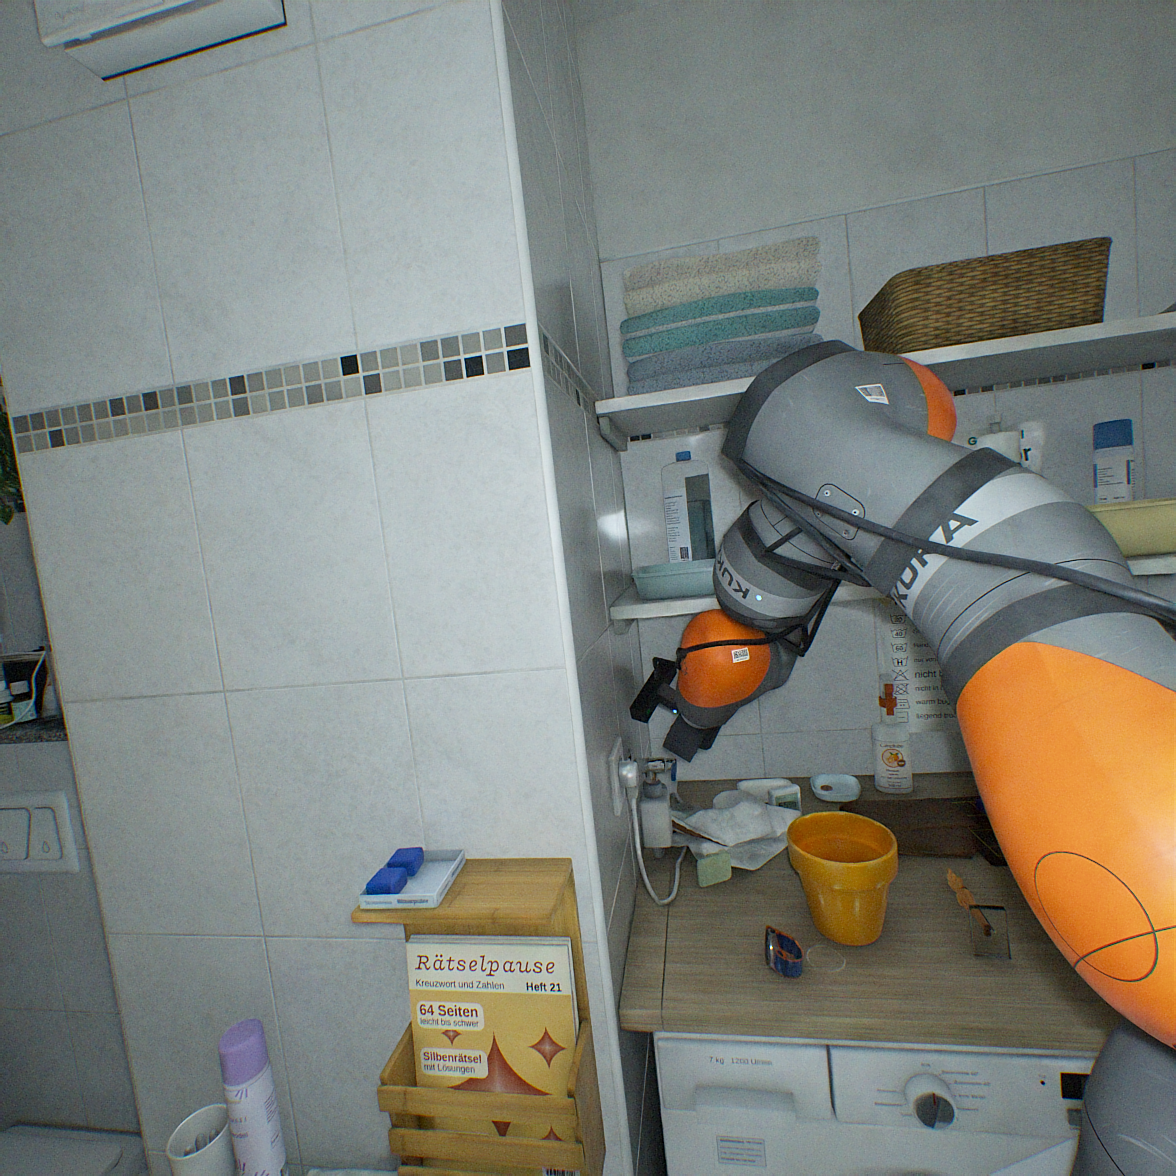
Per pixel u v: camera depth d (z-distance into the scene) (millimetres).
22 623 1343
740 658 786
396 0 630
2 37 716
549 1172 677
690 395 965
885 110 1147
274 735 747
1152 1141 319
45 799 1094
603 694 834
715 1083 746
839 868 747
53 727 1090
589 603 795
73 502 765
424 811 720
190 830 784
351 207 661
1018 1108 683
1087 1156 357
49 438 763
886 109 1146
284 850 761
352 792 735
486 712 693
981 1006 667
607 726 842
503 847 706
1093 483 1139
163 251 707
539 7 842
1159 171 1071
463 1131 697
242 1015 800
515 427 653
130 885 811
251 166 677
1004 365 972
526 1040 684
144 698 777
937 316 928
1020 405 1147
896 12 1127
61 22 626
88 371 742
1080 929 277
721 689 811
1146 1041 353
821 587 667
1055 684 314
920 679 1228
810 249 947
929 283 922
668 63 1206
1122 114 1081
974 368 969
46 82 712
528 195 664
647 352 1015
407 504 684
